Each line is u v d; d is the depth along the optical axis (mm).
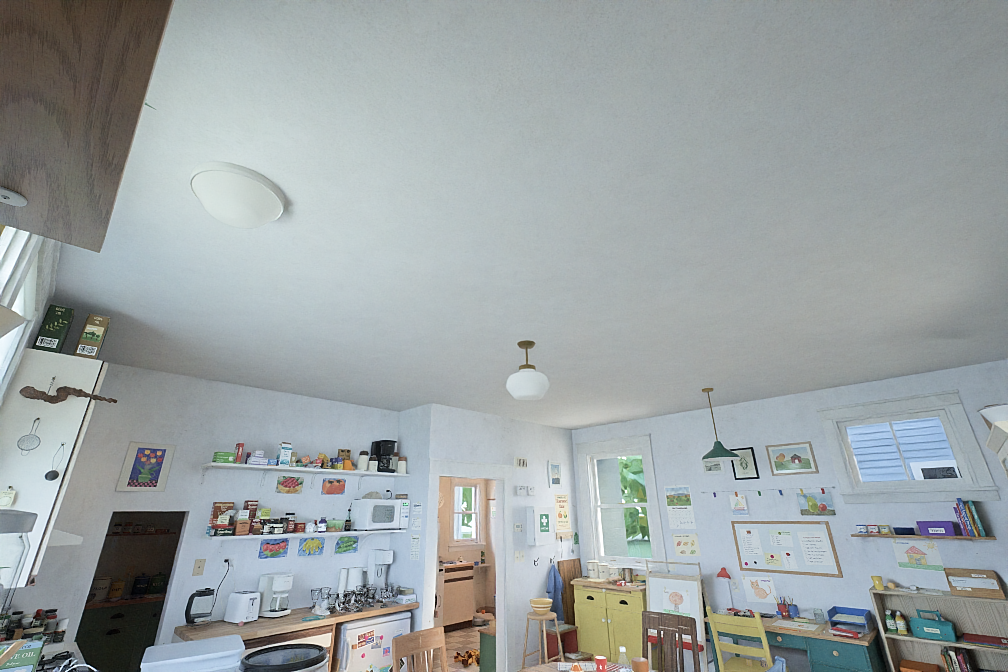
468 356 3281
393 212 1708
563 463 5939
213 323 2666
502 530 4864
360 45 1099
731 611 4198
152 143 1379
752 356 3360
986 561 3308
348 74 1171
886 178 1565
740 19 1052
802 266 2125
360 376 3720
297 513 3967
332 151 1418
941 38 1101
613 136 1375
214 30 1061
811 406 4335
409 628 3799
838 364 3572
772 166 1504
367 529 4107
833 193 1636
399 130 1344
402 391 4190
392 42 1093
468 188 1587
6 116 430
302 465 3843
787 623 3729
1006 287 2354
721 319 2703
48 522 2029
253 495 3758
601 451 5826
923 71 1183
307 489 4083
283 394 4159
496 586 4722
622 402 4721
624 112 1293
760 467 4508
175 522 5068
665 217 1758
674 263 2085
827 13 1042
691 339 3012
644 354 3287
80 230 601
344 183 1555
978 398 3555
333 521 3911
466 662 5093
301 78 1180
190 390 3637
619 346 3122
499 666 4434
